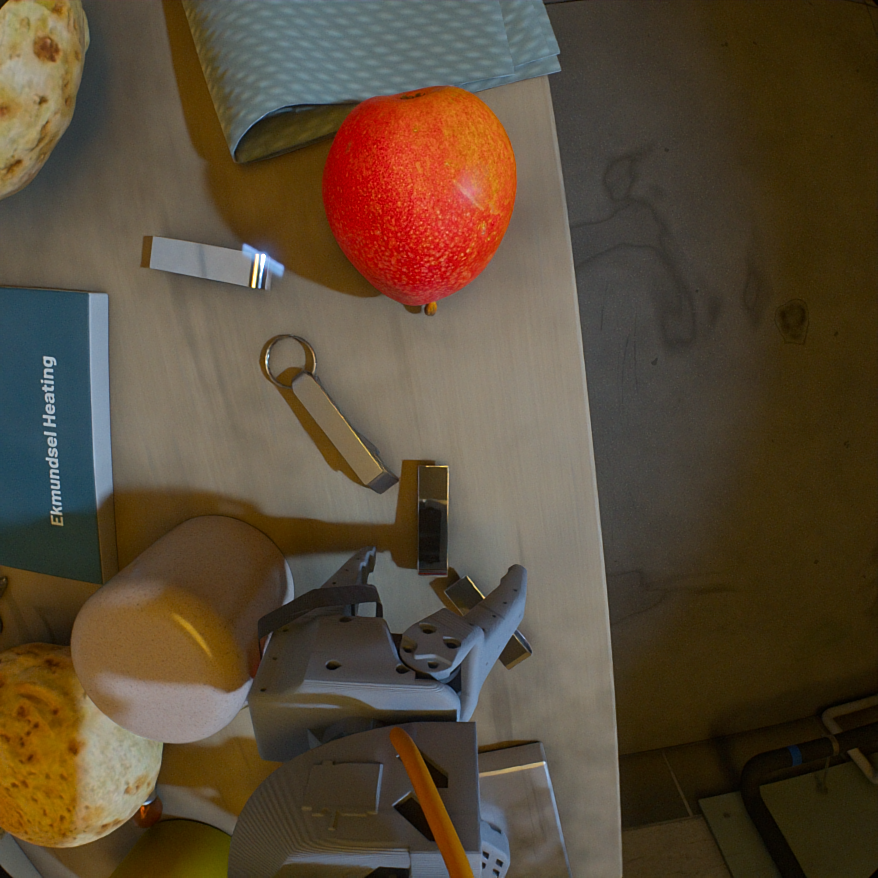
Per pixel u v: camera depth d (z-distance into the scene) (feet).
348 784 0.418
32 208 0.767
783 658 4.277
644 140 3.370
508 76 0.712
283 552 0.895
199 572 0.708
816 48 3.162
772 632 4.216
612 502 3.969
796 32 3.143
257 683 0.510
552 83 3.301
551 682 0.946
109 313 0.806
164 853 0.951
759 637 4.228
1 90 0.513
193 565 0.716
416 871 0.366
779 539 4.016
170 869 0.914
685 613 4.181
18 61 0.510
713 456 3.869
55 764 0.679
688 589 4.130
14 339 0.765
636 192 3.452
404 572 0.899
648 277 3.582
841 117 3.270
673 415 3.804
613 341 3.690
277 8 0.622
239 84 0.633
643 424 3.824
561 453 0.844
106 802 0.722
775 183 3.403
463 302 0.792
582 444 0.840
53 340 0.765
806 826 3.354
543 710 0.961
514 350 0.807
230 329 0.809
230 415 0.841
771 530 3.999
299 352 0.815
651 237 3.519
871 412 3.760
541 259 0.775
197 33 0.656
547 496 0.862
